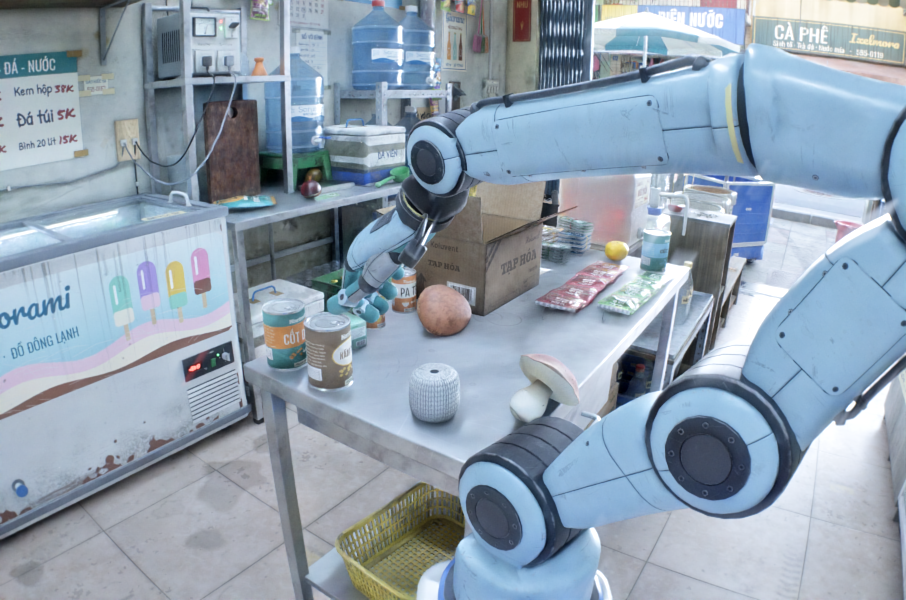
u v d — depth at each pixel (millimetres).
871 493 1691
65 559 1391
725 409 358
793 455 339
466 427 846
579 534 578
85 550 1439
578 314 1278
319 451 2025
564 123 432
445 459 781
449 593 634
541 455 543
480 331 1183
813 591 1324
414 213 605
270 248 2751
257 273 2777
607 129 407
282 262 2899
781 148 316
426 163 539
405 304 1261
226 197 2243
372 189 2518
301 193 2280
